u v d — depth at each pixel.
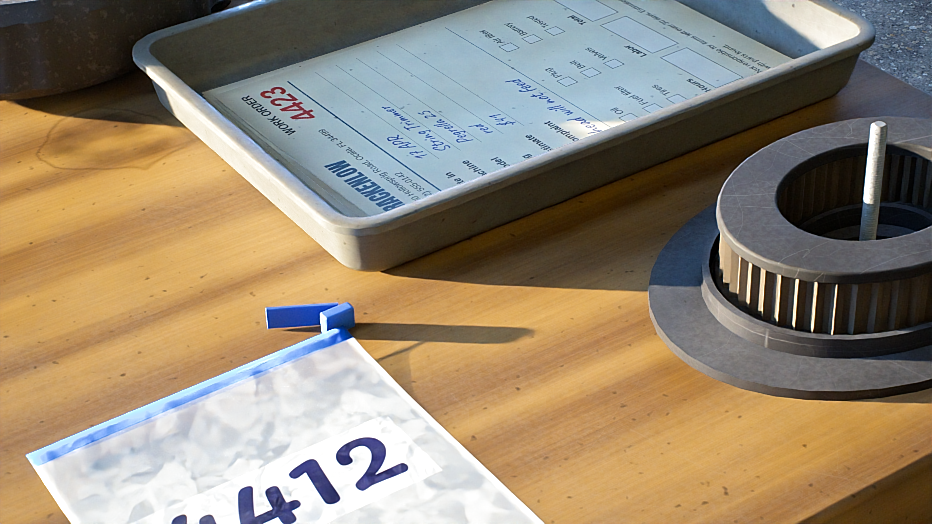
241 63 0.809
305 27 0.823
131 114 0.790
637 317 0.651
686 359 0.626
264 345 0.645
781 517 0.560
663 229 0.699
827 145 0.676
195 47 0.796
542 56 0.808
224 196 0.730
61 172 0.751
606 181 0.721
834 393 0.606
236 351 0.642
